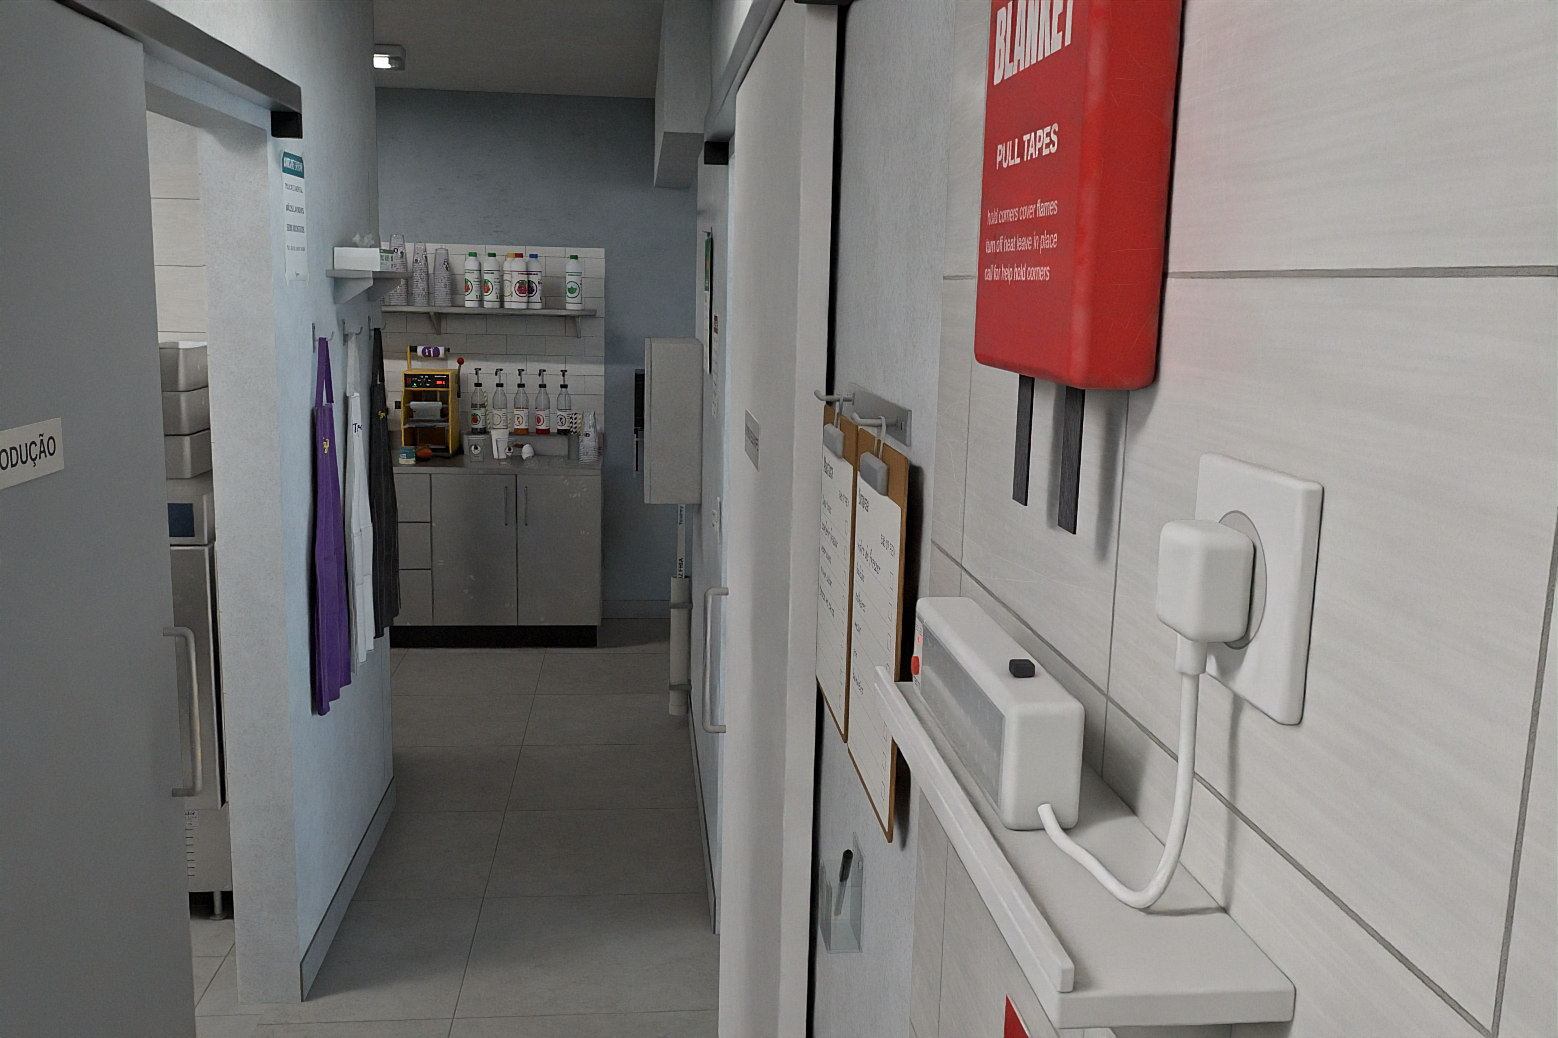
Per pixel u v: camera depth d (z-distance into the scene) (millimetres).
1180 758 498
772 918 1746
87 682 1919
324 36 3537
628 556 7202
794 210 1553
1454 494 375
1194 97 553
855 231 1415
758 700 1966
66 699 1848
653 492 4738
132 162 2075
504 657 6449
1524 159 346
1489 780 359
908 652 1125
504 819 4523
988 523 872
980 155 899
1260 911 489
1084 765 671
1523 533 346
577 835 4408
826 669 1467
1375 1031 413
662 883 4073
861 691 1239
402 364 6901
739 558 2348
